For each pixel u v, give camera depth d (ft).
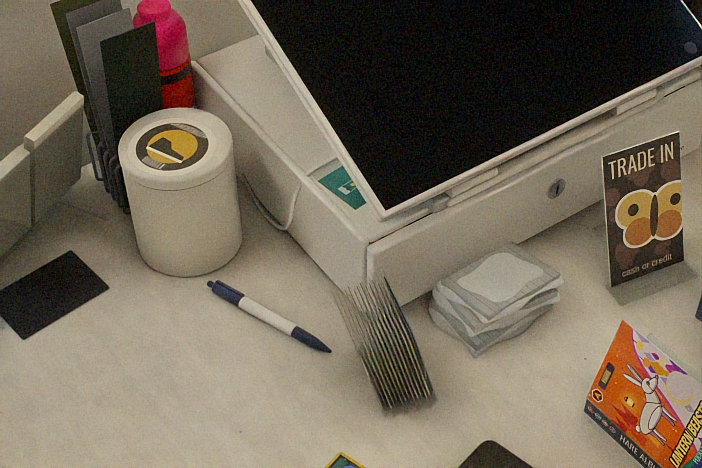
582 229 3.629
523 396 3.175
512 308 3.223
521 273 3.316
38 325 3.373
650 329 3.338
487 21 3.383
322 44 3.222
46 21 3.899
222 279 3.499
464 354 3.282
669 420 2.875
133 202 3.363
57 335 3.352
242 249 3.587
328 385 3.211
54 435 3.105
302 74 3.167
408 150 3.145
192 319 3.388
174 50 3.549
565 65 3.382
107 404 3.175
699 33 3.548
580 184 3.546
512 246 3.422
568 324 3.355
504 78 3.314
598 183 3.606
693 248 3.564
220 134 3.345
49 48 3.968
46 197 3.404
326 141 3.454
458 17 3.366
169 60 3.562
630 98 3.434
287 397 3.183
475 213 3.303
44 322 3.381
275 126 3.506
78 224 3.675
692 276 3.482
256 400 3.178
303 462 3.034
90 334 3.353
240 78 3.676
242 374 3.242
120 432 3.109
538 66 3.359
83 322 3.385
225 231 3.452
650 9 3.543
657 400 2.892
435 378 3.223
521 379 3.216
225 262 3.530
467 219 3.297
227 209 3.410
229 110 3.605
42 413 3.156
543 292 3.309
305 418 3.133
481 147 3.202
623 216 3.360
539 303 3.304
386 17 3.308
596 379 3.041
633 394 2.950
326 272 3.479
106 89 3.453
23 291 3.468
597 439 3.072
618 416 3.008
